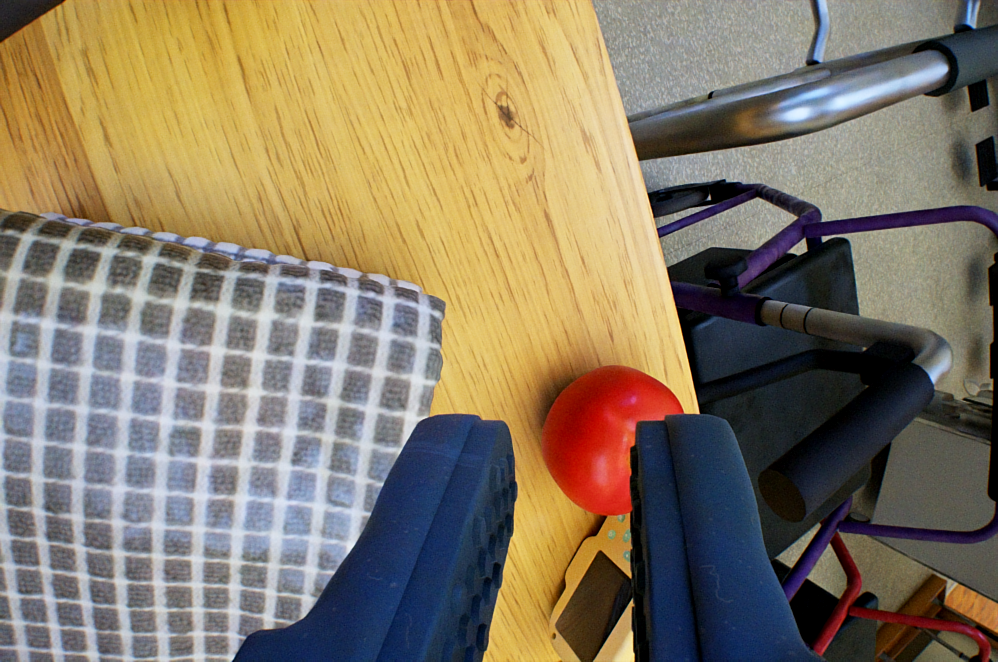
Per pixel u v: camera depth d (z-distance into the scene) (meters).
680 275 0.791
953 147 1.681
